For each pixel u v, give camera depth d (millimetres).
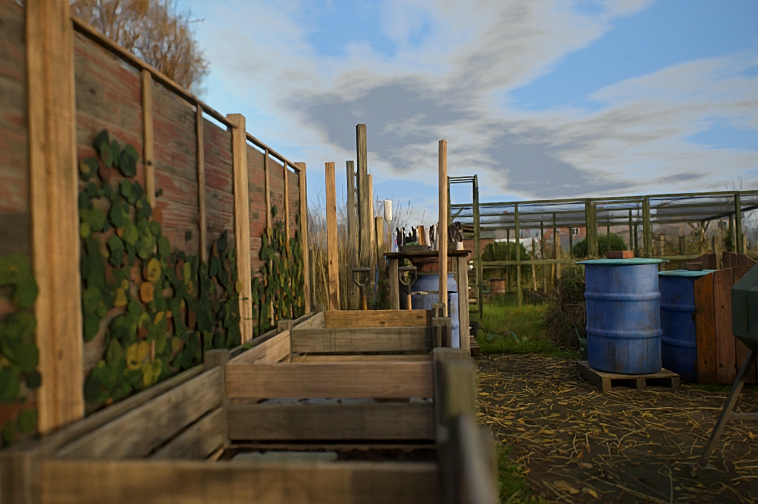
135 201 1723
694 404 3575
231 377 1859
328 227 3804
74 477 968
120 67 1662
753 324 2310
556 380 4329
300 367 1833
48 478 973
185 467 945
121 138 1657
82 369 1411
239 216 2625
